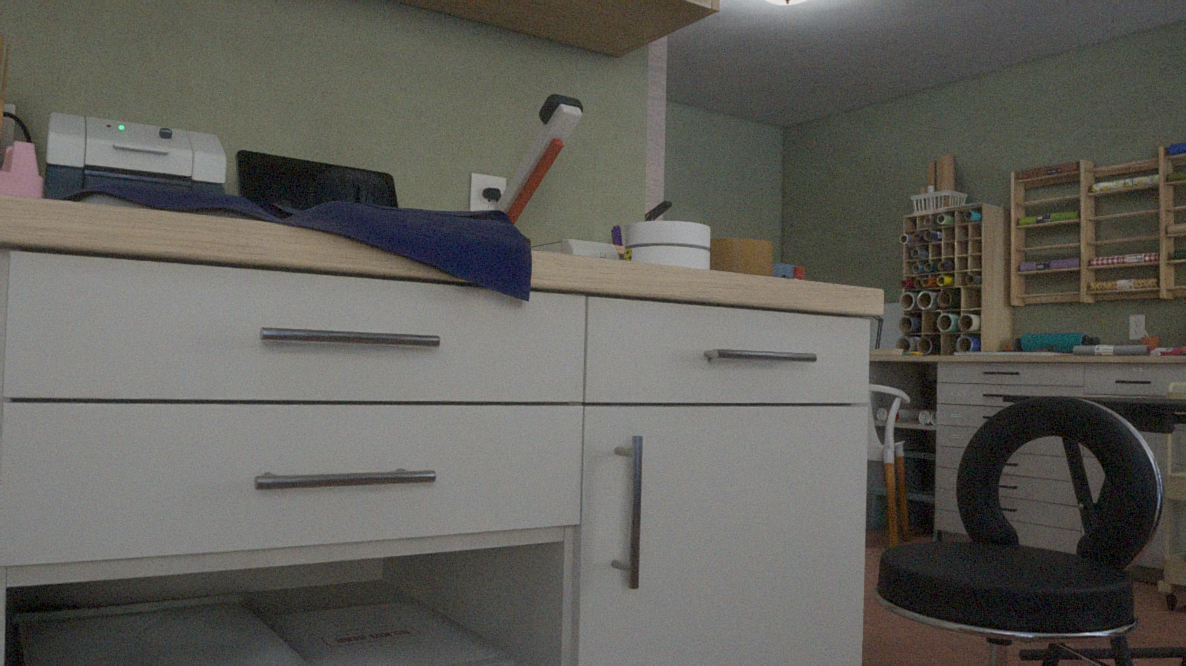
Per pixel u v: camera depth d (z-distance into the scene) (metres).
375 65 1.518
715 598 1.123
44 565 0.746
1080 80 4.399
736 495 1.145
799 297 1.182
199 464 0.797
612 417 1.042
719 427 1.131
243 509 0.817
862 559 1.274
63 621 1.034
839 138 5.687
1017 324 4.636
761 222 5.973
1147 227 4.109
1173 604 3.087
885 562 1.461
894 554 1.493
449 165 1.590
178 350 0.789
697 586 1.107
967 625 1.295
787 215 6.036
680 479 1.095
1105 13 3.978
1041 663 2.495
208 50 1.370
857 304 1.244
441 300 0.928
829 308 1.213
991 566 1.376
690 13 1.557
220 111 1.379
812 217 5.850
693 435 1.107
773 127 6.050
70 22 1.265
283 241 0.820
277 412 0.835
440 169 1.580
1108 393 3.653
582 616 1.015
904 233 4.932
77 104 1.270
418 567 1.361
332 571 1.436
